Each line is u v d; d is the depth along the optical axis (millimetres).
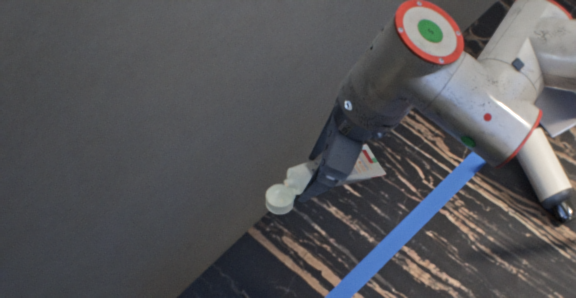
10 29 947
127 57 1112
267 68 1357
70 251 1244
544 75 922
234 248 1411
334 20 1419
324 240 1402
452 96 879
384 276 1361
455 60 871
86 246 1266
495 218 1393
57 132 1092
